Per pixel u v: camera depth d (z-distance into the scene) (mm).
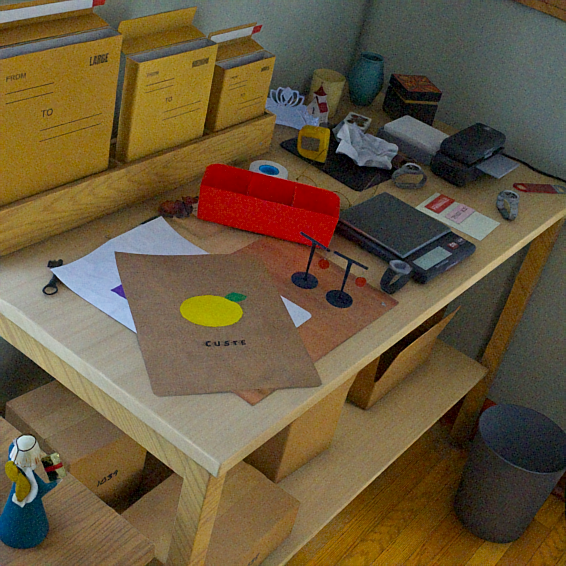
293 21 2261
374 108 2422
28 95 1464
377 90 2380
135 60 1668
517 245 1999
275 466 2017
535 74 2295
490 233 2004
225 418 1368
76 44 1492
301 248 1788
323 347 1551
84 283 1556
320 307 1643
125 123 1705
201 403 1383
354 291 1707
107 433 1790
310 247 1803
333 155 2140
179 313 1539
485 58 2358
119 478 1868
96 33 1559
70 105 1548
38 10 1480
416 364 2465
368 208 1908
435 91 2342
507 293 2554
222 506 1834
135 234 1682
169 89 1734
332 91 2263
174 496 1830
